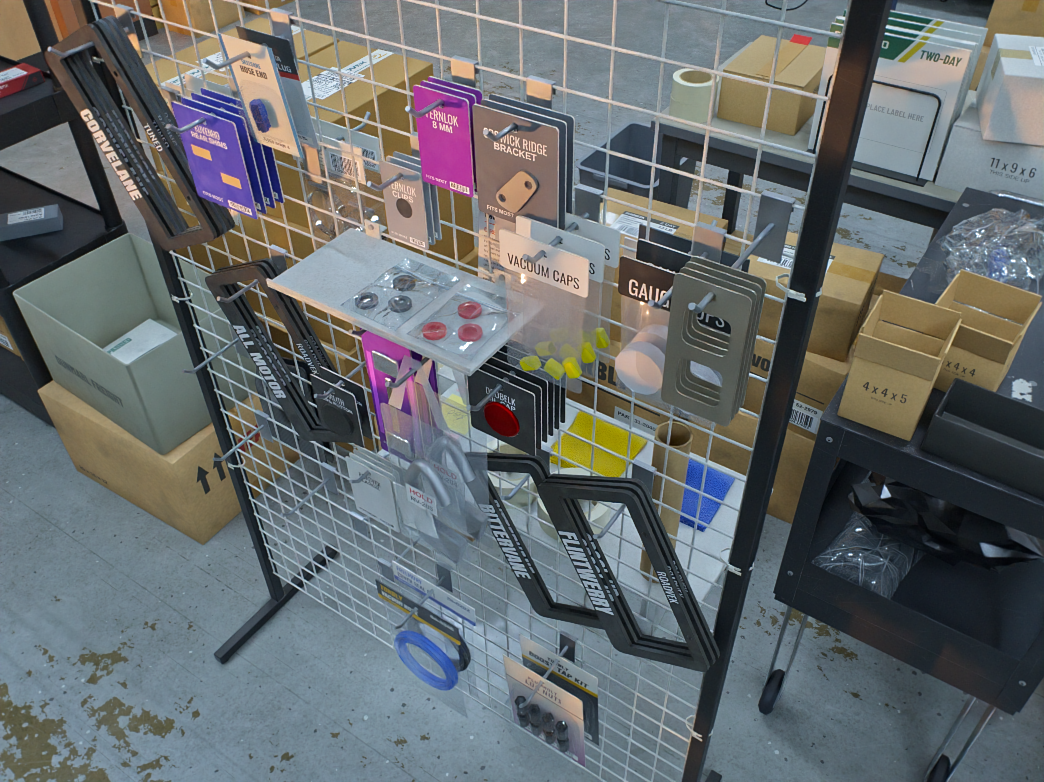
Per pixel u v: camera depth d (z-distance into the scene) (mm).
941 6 5073
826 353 2033
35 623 2166
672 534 1253
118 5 1214
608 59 4597
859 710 1970
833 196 779
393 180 1013
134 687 2037
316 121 1217
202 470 2232
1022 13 3253
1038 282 1644
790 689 2009
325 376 1322
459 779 1871
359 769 1890
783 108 2203
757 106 2236
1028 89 1806
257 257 2310
